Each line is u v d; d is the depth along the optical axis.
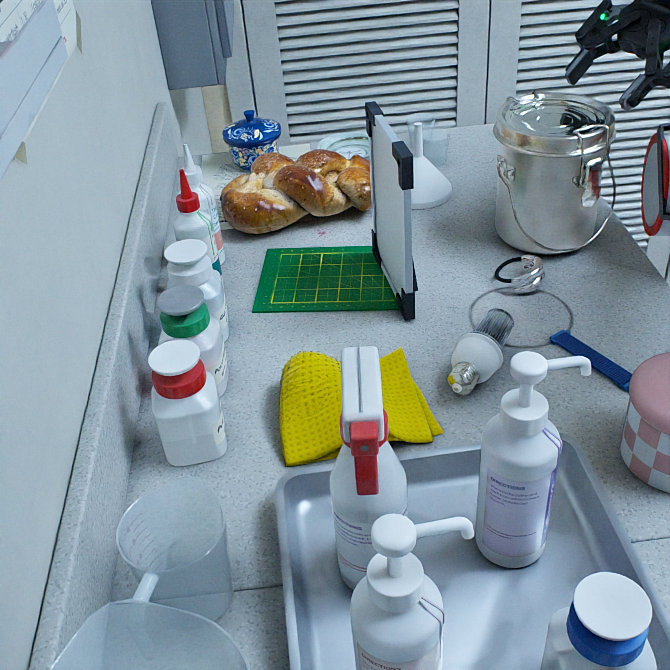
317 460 0.709
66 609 0.510
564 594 0.585
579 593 0.465
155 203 0.994
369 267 0.948
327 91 1.874
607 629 0.446
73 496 0.581
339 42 1.796
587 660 0.467
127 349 0.760
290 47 1.793
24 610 0.485
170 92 1.345
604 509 0.611
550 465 0.539
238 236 1.032
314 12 1.762
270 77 1.828
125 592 0.617
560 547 0.618
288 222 1.013
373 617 0.442
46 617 0.501
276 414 0.764
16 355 0.521
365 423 0.453
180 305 0.737
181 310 0.727
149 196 0.959
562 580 0.594
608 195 2.117
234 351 0.845
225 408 0.776
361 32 1.796
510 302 0.877
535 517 0.567
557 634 0.488
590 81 1.905
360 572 0.576
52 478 0.563
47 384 0.575
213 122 1.886
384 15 1.783
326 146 1.192
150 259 0.922
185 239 0.870
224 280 0.953
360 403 0.463
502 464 0.538
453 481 0.676
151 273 0.919
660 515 0.638
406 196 0.769
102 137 0.826
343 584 0.606
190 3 1.244
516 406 0.531
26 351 0.540
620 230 0.977
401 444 0.721
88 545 0.571
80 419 0.645
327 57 1.827
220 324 0.839
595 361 0.783
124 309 0.767
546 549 0.617
